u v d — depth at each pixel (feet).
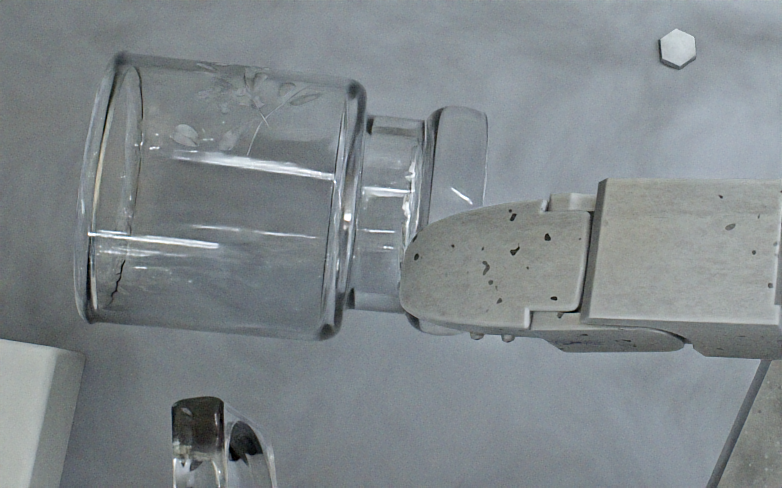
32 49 1.678
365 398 1.598
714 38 1.671
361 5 1.684
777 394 4.483
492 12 1.680
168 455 1.589
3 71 1.674
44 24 1.684
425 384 1.600
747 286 0.976
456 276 1.079
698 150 1.646
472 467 1.583
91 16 1.685
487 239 1.077
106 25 1.683
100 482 1.585
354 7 1.683
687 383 1.597
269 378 1.604
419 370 1.603
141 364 1.608
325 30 1.678
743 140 1.648
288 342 1.611
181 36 1.679
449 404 1.596
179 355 1.610
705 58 1.667
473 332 1.082
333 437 1.591
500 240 1.071
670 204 1.013
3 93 1.669
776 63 1.665
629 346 1.042
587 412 1.593
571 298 1.031
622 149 1.648
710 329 0.988
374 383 1.601
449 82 1.665
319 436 1.591
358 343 1.610
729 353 1.027
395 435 1.590
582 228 1.047
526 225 1.067
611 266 1.008
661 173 1.642
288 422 1.594
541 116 1.656
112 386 1.604
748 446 4.454
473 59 1.670
